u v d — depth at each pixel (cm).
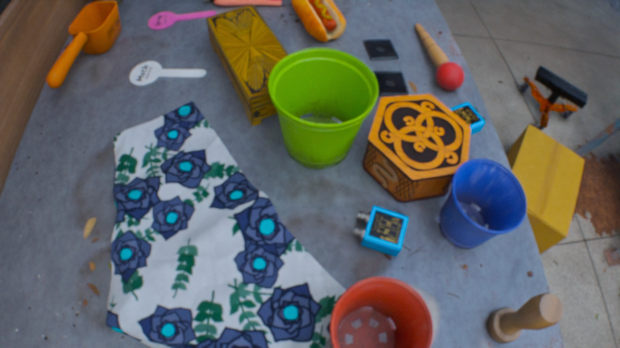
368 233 39.8
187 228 39.6
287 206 43.5
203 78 53.2
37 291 35.5
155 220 40.0
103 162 44.8
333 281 38.8
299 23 60.9
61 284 36.3
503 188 39.6
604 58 212.4
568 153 138.1
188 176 43.4
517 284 40.1
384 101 44.7
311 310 37.2
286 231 41.7
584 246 137.7
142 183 42.4
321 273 39.5
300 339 35.6
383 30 61.7
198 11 61.9
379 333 36.6
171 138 47.1
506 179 38.9
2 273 35.9
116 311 32.8
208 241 37.9
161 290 35.3
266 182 44.9
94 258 38.3
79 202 41.6
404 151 41.4
